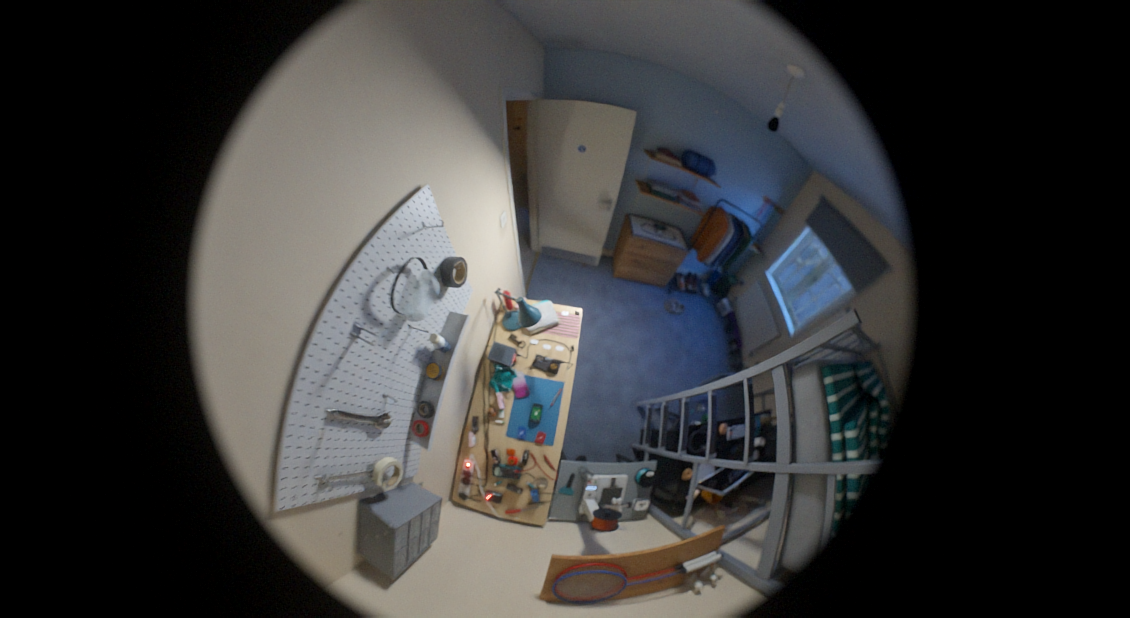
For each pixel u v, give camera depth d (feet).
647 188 5.219
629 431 5.039
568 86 3.205
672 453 2.816
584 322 7.112
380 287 1.146
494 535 1.489
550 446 2.939
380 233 1.027
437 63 0.622
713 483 1.708
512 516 2.052
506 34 0.939
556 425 3.157
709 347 6.563
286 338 0.354
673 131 3.621
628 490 2.603
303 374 0.427
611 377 6.043
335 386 0.672
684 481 2.316
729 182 4.149
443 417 2.368
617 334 6.886
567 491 2.663
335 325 0.723
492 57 1.124
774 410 3.336
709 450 1.863
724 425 2.825
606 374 6.099
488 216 3.056
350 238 0.795
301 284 0.461
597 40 1.470
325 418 0.516
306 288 0.501
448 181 1.744
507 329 4.136
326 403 0.560
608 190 5.489
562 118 3.778
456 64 0.799
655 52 1.366
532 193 6.403
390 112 0.616
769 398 3.827
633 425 5.141
